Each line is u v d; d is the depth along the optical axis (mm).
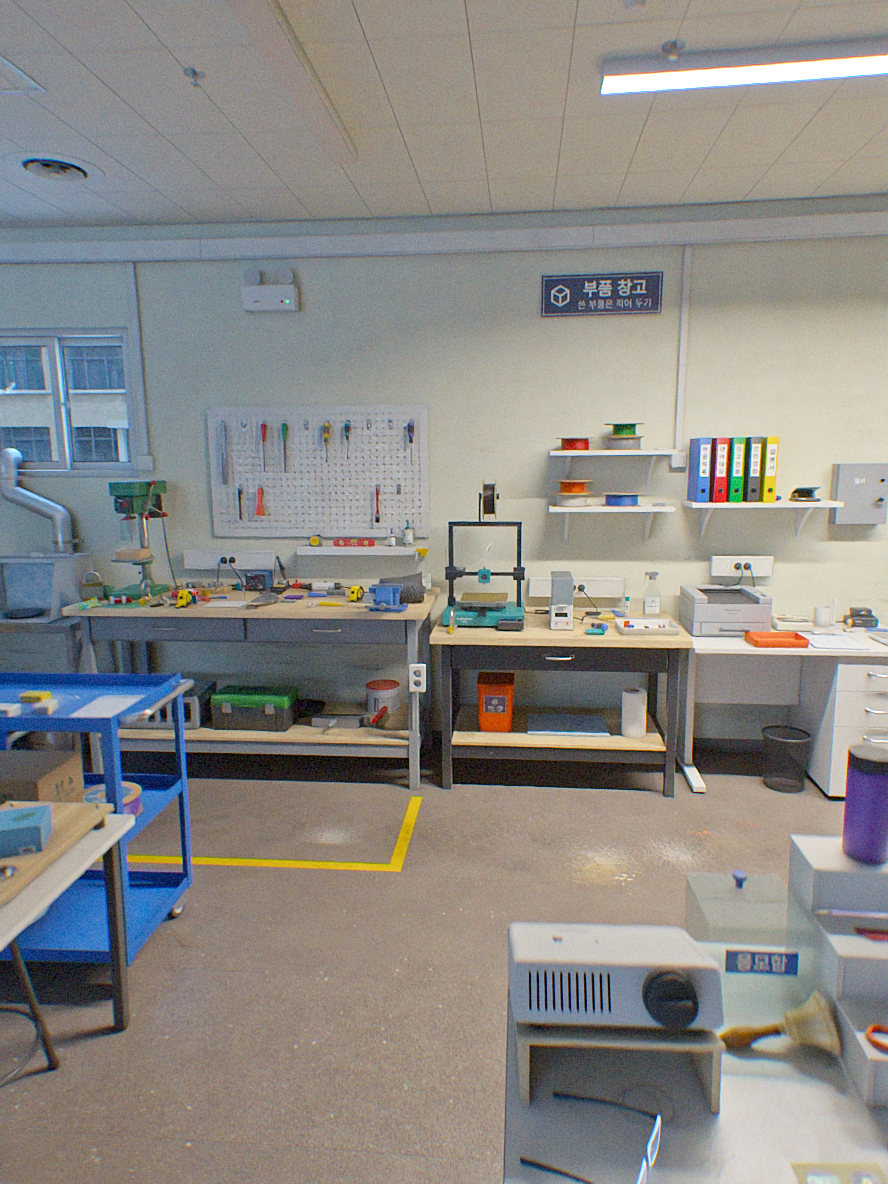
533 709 4265
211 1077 2094
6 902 1797
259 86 2615
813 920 1285
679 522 4131
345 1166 1834
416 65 2479
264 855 3226
